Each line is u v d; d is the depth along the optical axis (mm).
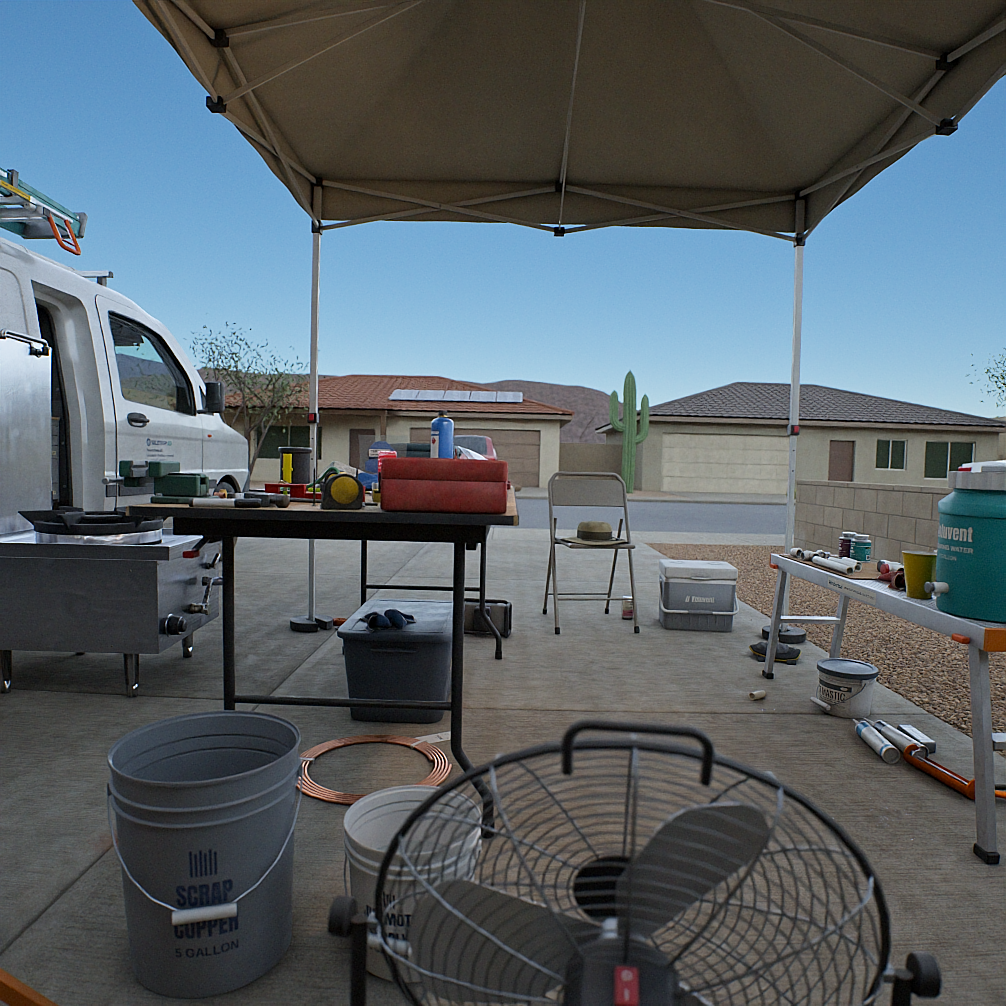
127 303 4221
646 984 583
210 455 5159
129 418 4002
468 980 725
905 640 3392
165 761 1200
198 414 4965
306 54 2111
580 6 2333
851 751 2018
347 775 1806
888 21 2065
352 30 2106
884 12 2038
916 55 2159
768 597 4509
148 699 2312
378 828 1231
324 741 2023
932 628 1629
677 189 3315
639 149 3069
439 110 2919
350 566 5430
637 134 2992
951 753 1997
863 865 621
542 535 8210
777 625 2680
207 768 1248
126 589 2267
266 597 4119
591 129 2970
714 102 2850
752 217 3323
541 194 3321
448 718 2242
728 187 3293
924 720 2274
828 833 1548
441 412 2240
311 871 1365
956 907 1262
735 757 1973
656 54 2666
